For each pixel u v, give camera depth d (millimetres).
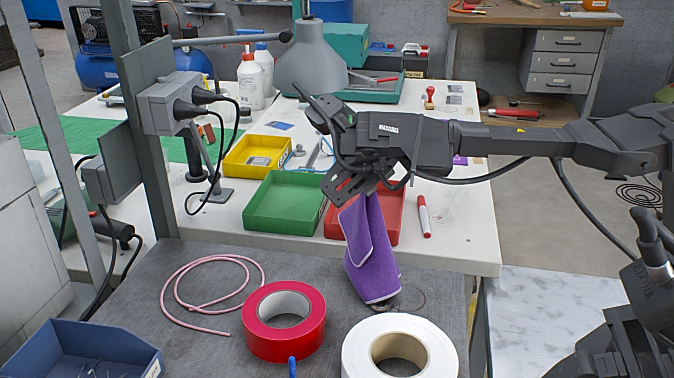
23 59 684
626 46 3378
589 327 870
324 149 1353
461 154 576
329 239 990
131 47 818
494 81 3652
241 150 1322
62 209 1040
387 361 727
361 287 823
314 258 937
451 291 857
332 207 1048
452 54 3060
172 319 797
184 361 730
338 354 738
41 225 783
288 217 1055
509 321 881
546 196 2784
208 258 936
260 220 997
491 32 3490
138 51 828
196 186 1280
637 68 3432
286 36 911
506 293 944
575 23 2814
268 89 1846
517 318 888
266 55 1798
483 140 566
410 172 556
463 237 994
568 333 858
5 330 736
